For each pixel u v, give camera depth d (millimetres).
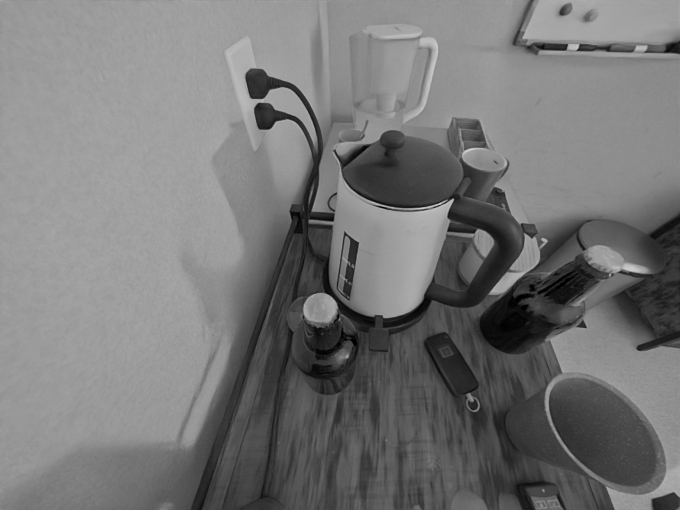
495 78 802
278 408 302
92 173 154
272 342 358
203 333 285
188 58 221
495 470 271
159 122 198
